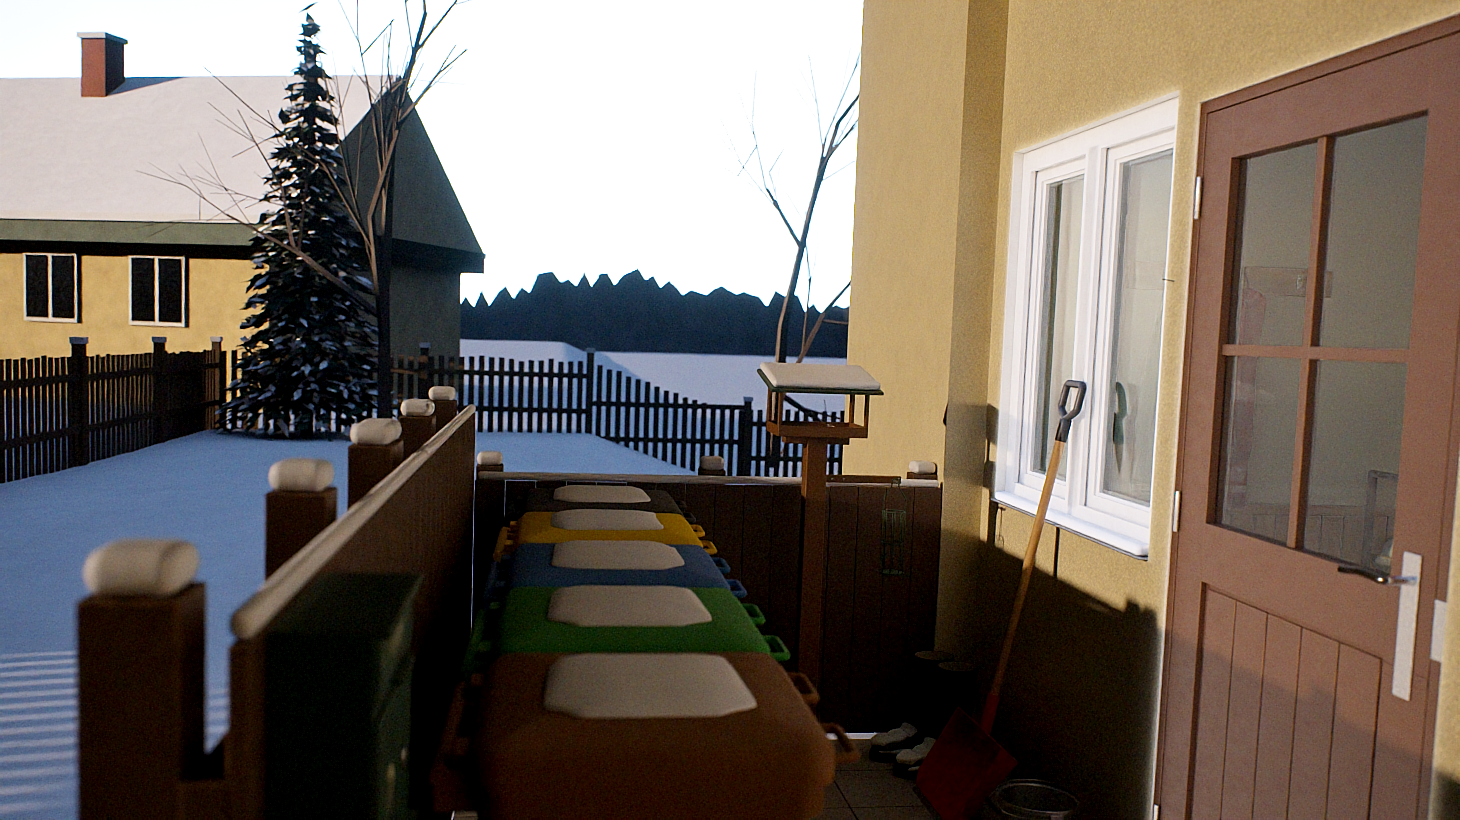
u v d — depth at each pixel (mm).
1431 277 2071
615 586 2353
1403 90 2152
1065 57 3604
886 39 5077
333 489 1783
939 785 3638
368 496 1798
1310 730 2382
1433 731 2038
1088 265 3488
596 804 1530
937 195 4331
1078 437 3526
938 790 3628
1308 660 2394
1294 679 2437
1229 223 2718
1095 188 3455
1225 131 2729
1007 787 3299
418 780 2486
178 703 1065
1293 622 2455
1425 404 2078
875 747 4008
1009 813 3157
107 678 1052
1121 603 3160
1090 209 3484
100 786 1059
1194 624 2807
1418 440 2093
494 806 1516
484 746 1530
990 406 4155
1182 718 2850
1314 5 2407
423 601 2495
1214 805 2718
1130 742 3092
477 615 2360
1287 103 2497
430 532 2600
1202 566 2781
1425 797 2053
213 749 1156
